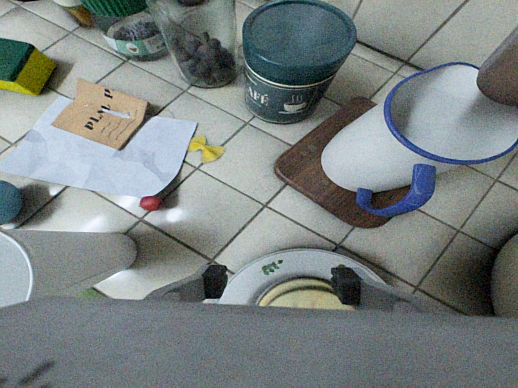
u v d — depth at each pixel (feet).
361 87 0.836
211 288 0.316
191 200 0.724
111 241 0.573
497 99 0.301
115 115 0.765
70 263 0.399
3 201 0.610
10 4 0.889
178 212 0.715
